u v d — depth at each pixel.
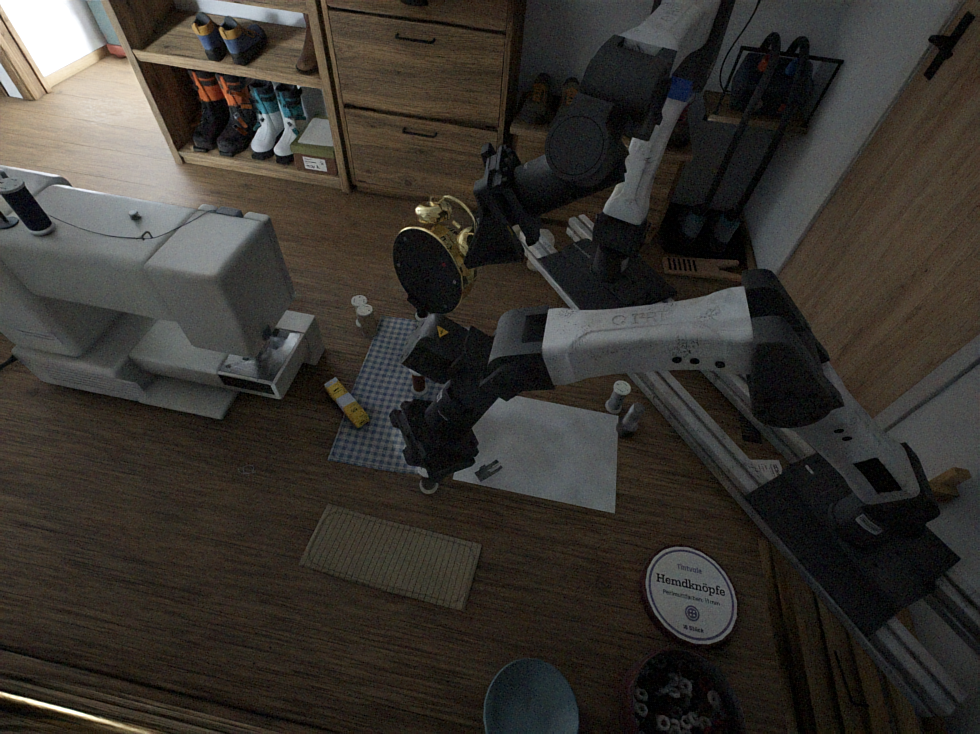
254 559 0.630
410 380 0.820
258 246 0.594
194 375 0.721
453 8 1.746
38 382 0.773
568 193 0.512
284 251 2.129
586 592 0.631
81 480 0.680
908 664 0.567
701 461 0.762
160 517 0.655
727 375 0.822
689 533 0.689
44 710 0.173
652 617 0.609
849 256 1.545
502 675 0.549
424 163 2.230
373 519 0.670
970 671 0.930
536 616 0.610
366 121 2.129
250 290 0.595
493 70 1.877
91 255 0.544
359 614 0.598
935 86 1.314
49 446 0.708
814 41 1.920
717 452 0.726
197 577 0.613
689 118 2.219
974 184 1.131
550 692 0.553
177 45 2.140
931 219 1.240
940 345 1.140
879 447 0.493
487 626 0.599
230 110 2.421
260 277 0.611
